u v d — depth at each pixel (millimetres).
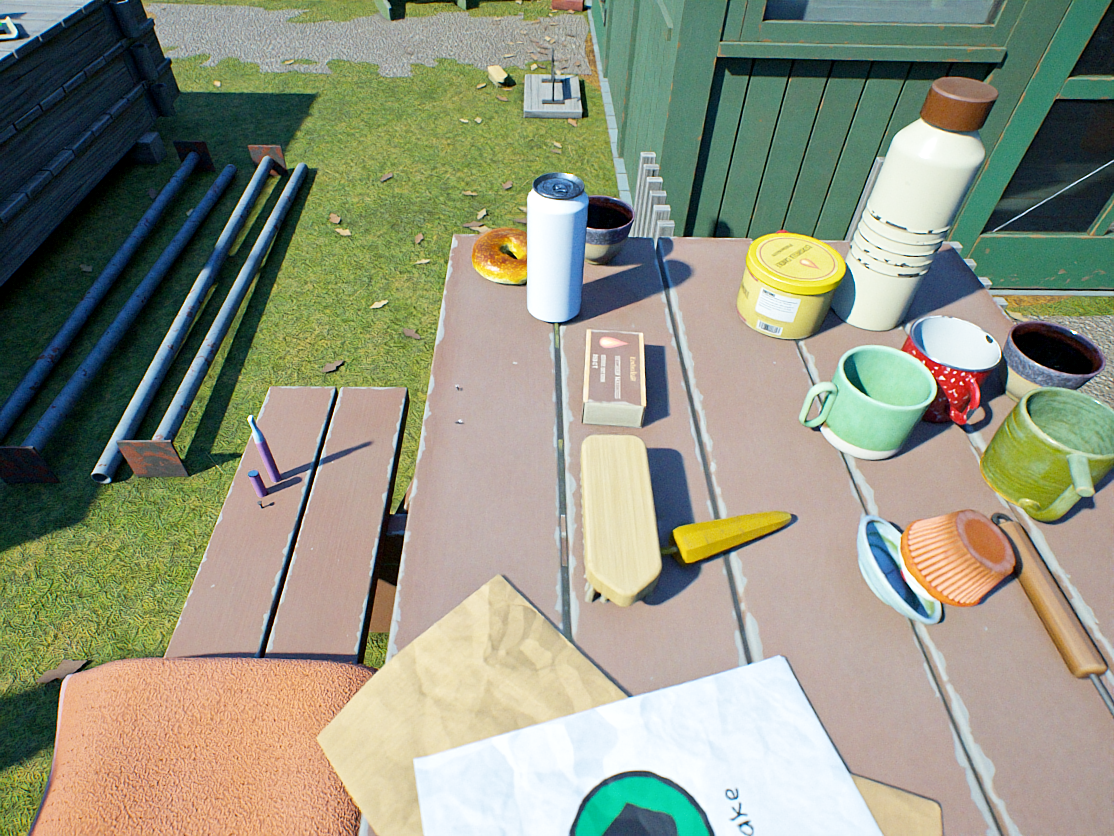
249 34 3718
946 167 676
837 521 629
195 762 711
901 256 752
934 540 533
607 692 507
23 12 2196
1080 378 679
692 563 581
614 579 524
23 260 1993
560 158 2755
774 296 773
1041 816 463
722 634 549
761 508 637
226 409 1723
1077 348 725
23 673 1242
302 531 961
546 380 752
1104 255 2090
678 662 532
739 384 756
